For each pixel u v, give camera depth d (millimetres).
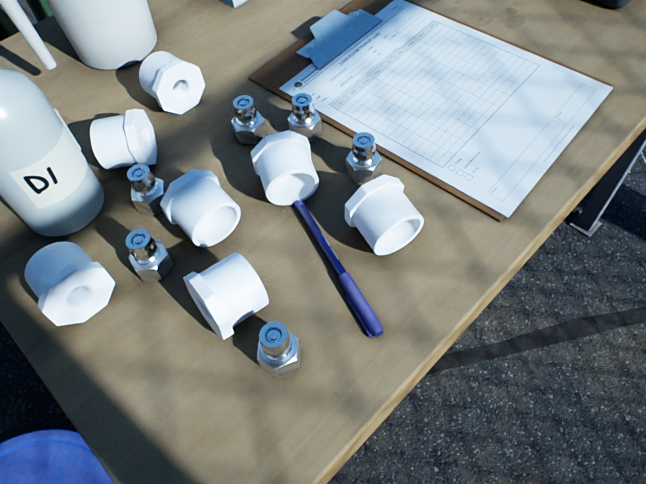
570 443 1062
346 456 372
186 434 368
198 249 457
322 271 438
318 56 587
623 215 1373
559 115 523
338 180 494
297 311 418
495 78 559
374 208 414
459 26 614
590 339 1185
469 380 1145
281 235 461
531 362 1161
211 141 531
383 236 409
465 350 1184
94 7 536
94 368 399
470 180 481
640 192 1413
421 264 437
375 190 418
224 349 403
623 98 538
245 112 497
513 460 1049
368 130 524
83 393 388
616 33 600
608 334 1189
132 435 369
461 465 1048
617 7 618
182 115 555
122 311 426
